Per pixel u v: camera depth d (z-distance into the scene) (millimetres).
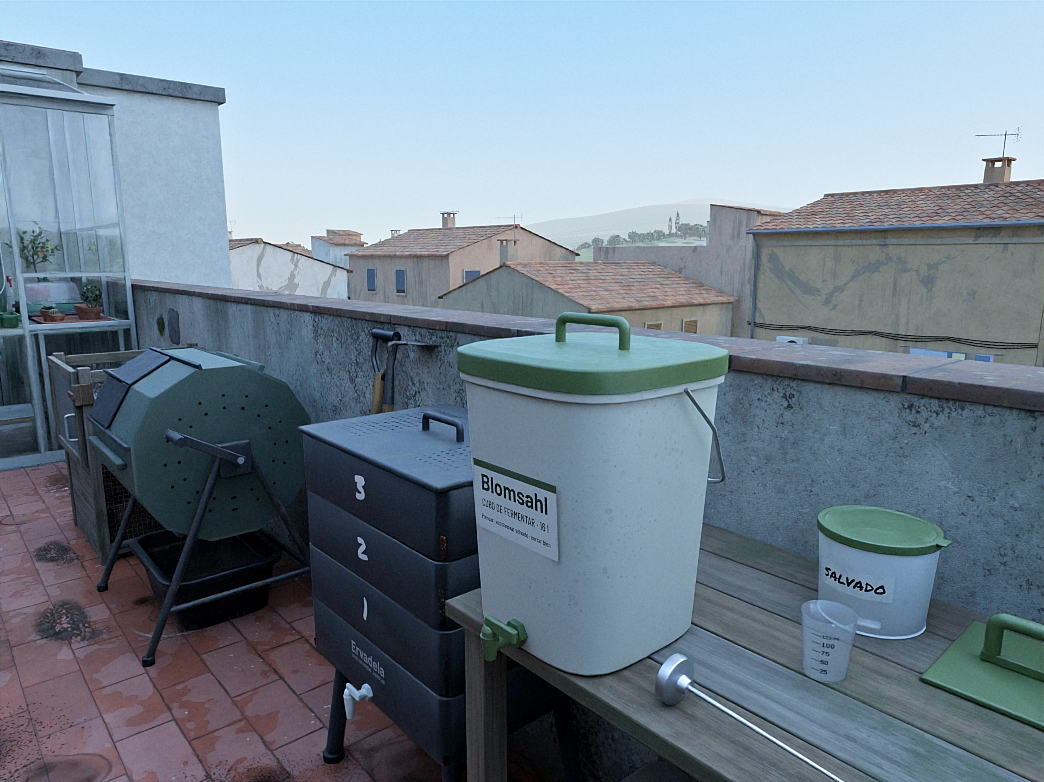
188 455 2199
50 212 5871
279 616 2454
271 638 2312
